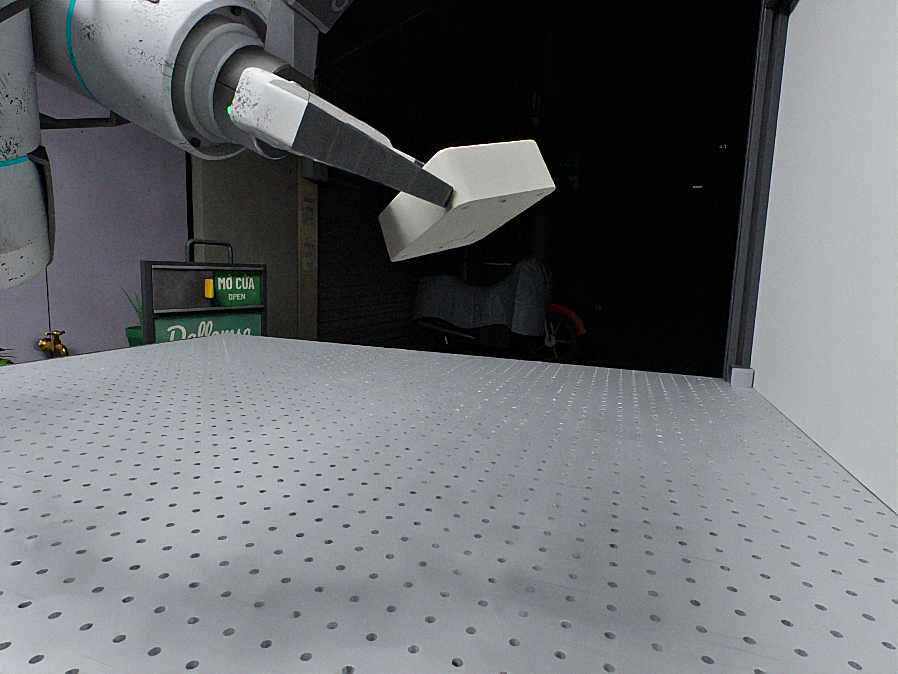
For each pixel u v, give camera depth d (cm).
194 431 60.9
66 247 209.9
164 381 85.7
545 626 29.5
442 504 44.3
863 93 58.7
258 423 64.8
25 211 32.4
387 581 33.2
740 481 51.6
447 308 525.7
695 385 96.8
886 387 48.7
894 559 38.0
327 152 22.4
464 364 110.0
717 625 30.1
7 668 25.2
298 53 29.8
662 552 37.8
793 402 73.8
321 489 46.4
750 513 44.6
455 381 93.0
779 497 48.1
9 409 67.0
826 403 62.2
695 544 39.1
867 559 37.9
